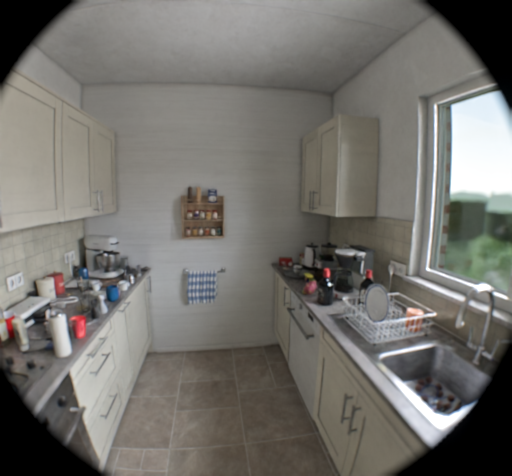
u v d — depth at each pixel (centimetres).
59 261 181.8
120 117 217.5
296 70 197.9
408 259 148.4
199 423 163.9
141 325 215.4
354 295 163.3
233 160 236.8
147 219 232.1
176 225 236.6
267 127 237.5
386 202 170.1
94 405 116.8
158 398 185.7
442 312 121.4
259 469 129.7
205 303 249.9
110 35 141.4
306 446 145.1
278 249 253.9
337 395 123.5
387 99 162.6
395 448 74.6
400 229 155.5
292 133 241.6
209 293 241.3
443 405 85.7
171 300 244.6
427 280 139.2
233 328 257.4
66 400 82.9
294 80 216.7
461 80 106.7
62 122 134.8
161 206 232.5
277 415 172.2
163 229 235.3
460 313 82.3
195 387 200.6
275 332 258.2
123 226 229.7
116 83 213.0
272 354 248.7
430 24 114.7
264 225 248.8
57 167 132.4
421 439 59.2
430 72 123.1
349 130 171.3
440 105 129.4
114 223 228.2
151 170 227.4
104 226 227.2
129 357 179.0
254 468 130.4
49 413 72.3
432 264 141.5
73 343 107.3
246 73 204.7
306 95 239.0
